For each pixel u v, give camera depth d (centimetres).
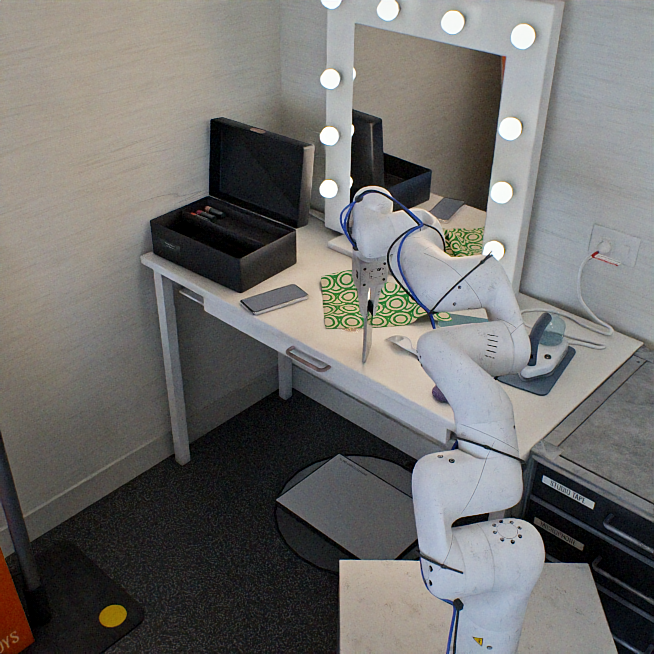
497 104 183.3
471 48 182.3
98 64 197.2
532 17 169.8
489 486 114.1
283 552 235.6
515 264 197.7
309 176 214.1
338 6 202.9
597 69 177.4
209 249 210.0
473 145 191.9
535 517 169.0
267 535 240.9
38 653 206.5
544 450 160.9
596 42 175.2
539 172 197.1
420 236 137.9
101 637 210.6
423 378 180.2
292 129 248.9
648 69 170.1
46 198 200.5
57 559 231.8
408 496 252.8
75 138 200.2
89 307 222.9
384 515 246.0
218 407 278.4
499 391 116.6
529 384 178.0
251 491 256.0
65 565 230.0
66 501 242.2
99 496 251.8
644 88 172.2
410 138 203.8
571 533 163.9
